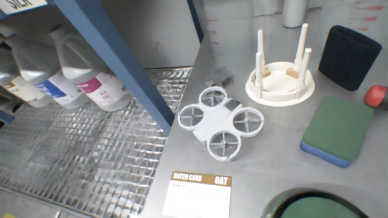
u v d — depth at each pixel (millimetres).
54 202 576
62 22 687
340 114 278
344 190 252
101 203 503
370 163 261
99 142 631
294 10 430
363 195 243
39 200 559
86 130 688
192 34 594
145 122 619
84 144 696
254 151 316
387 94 276
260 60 294
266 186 281
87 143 642
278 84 374
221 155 329
